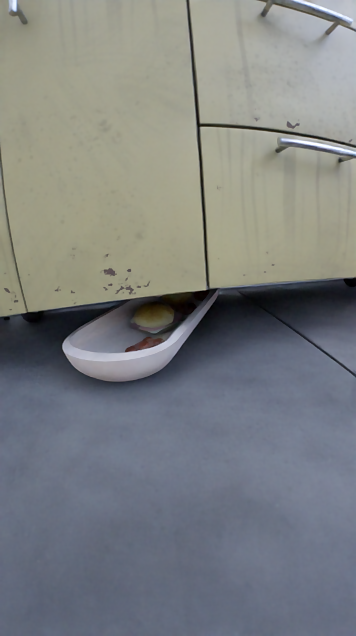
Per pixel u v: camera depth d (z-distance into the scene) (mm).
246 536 165
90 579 131
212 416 322
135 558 151
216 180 314
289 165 319
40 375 442
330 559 132
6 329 725
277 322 626
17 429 296
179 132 282
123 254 331
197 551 157
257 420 306
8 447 262
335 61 257
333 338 509
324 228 364
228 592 123
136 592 124
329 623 89
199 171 307
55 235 304
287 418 302
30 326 736
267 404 334
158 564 147
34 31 186
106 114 257
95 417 329
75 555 149
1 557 133
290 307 735
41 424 310
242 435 284
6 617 91
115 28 207
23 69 207
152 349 374
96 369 358
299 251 371
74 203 294
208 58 244
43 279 321
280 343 512
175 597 121
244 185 322
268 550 151
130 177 295
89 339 495
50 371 456
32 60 204
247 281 375
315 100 283
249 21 223
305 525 165
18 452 256
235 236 347
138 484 225
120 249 327
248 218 340
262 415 314
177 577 136
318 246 374
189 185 311
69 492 211
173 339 404
